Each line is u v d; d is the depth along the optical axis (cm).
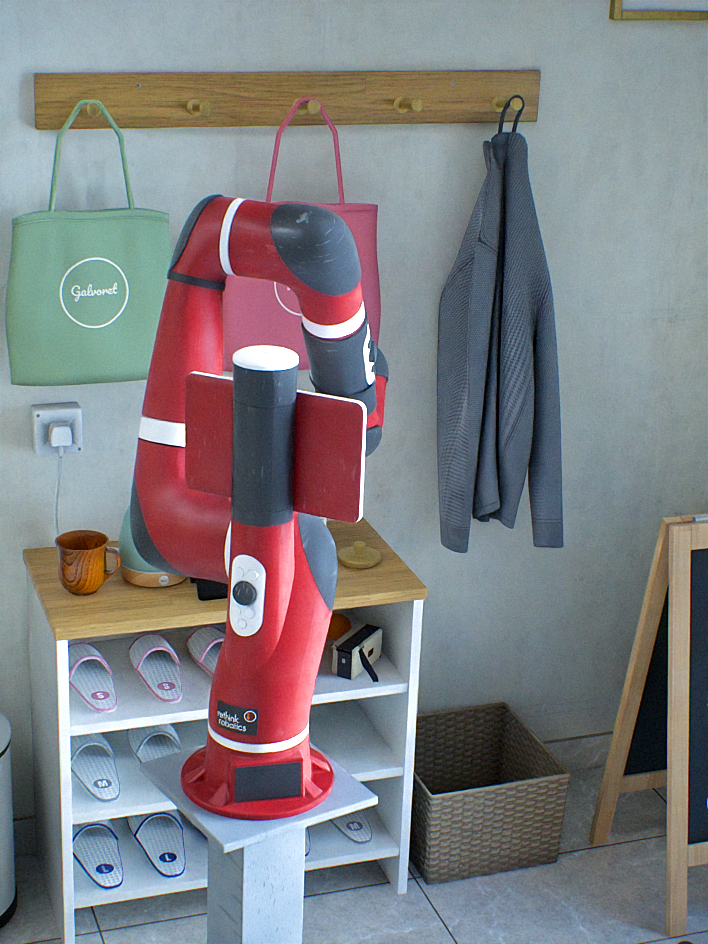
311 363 241.6
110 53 278.5
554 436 312.1
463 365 308.8
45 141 279.9
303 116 291.2
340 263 224.4
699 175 322.9
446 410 312.3
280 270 225.4
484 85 300.2
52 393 295.3
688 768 303.4
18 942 299.1
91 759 304.3
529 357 305.4
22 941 299.4
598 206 318.1
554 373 309.3
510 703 351.4
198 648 306.4
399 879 315.9
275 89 287.9
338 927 306.9
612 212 319.5
